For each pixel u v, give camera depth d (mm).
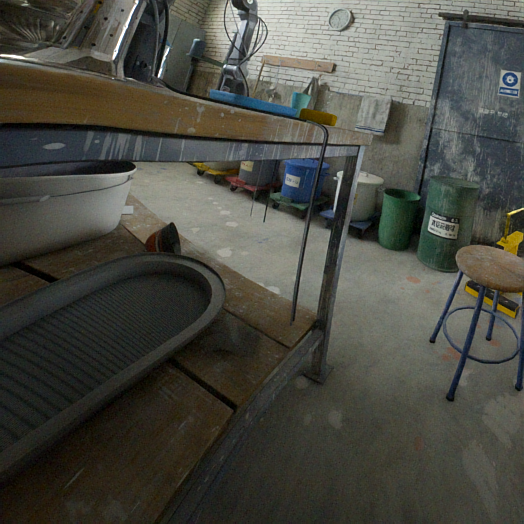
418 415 470
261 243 1235
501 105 2059
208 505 315
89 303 384
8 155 102
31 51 123
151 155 176
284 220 1630
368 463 359
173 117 188
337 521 312
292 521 309
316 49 2561
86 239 516
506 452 404
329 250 619
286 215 1727
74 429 271
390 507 326
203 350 360
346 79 2417
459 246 1436
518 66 2109
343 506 321
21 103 97
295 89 2490
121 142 147
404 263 1414
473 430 441
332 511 317
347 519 314
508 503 351
